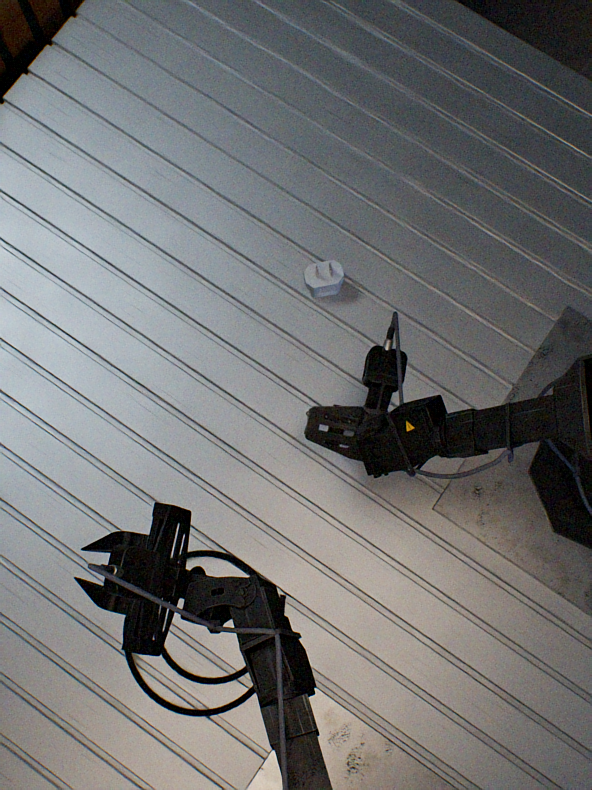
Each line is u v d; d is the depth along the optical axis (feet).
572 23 8.532
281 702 3.230
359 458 4.415
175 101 5.276
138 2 5.419
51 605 4.664
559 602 4.647
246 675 4.582
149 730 4.566
